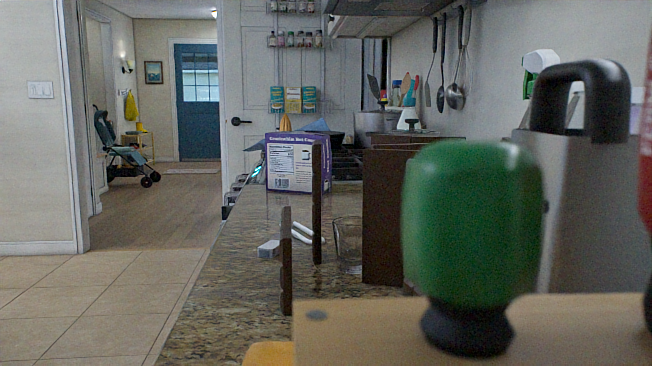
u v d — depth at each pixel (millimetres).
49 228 3844
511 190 117
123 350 2399
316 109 3727
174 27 9051
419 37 2163
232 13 3597
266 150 1173
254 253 709
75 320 2727
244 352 434
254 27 3626
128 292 3109
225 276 617
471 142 127
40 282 3289
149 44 9067
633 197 274
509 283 121
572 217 274
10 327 2653
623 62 860
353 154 1636
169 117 9284
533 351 133
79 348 2423
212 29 9099
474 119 1534
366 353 132
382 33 2619
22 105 3696
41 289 3169
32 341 2499
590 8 951
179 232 4488
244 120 3717
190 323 489
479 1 1473
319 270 638
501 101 1340
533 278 128
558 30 1060
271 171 1176
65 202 3822
